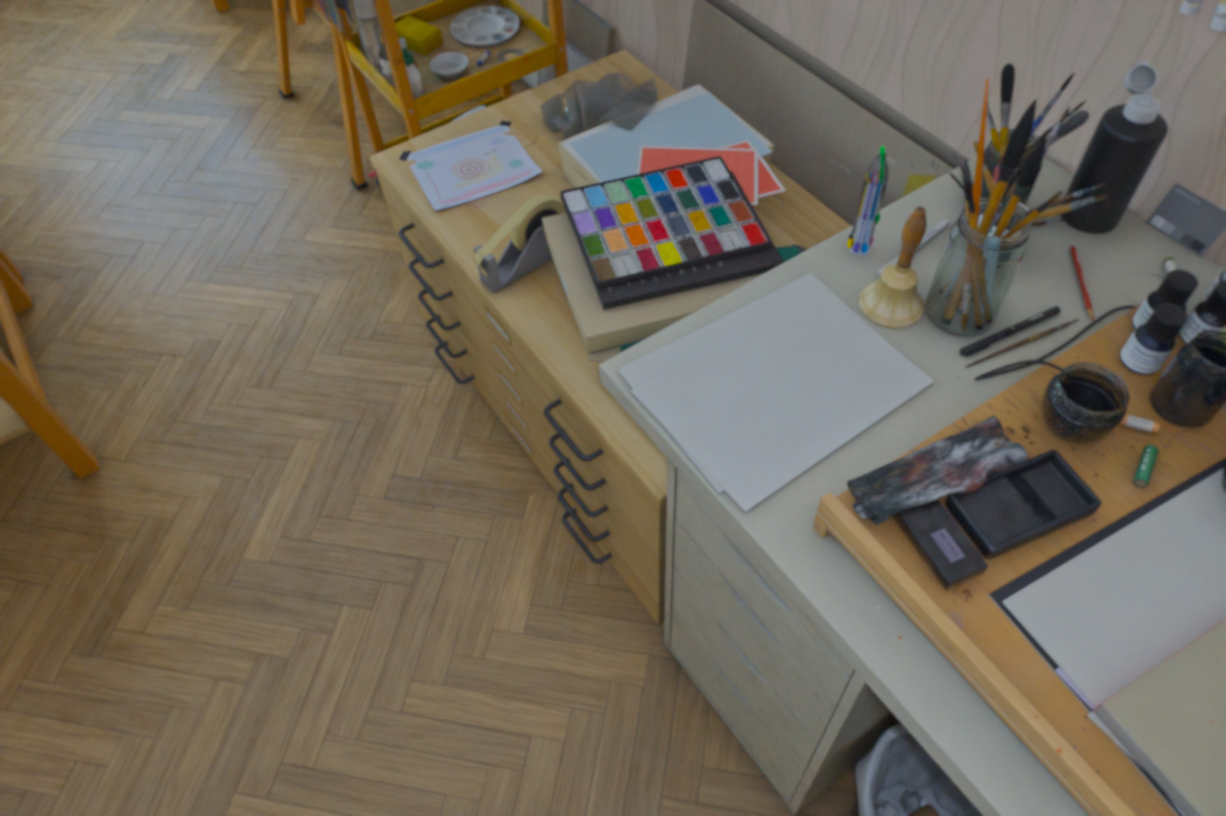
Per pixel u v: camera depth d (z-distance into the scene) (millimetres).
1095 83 1215
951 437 957
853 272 1189
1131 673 815
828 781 1424
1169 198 1196
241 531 1837
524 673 1637
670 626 1555
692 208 1406
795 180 1783
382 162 1724
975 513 903
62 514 1878
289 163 2550
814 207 1601
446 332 1940
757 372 1089
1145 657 823
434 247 1659
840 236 1231
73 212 2458
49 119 2721
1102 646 831
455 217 1621
